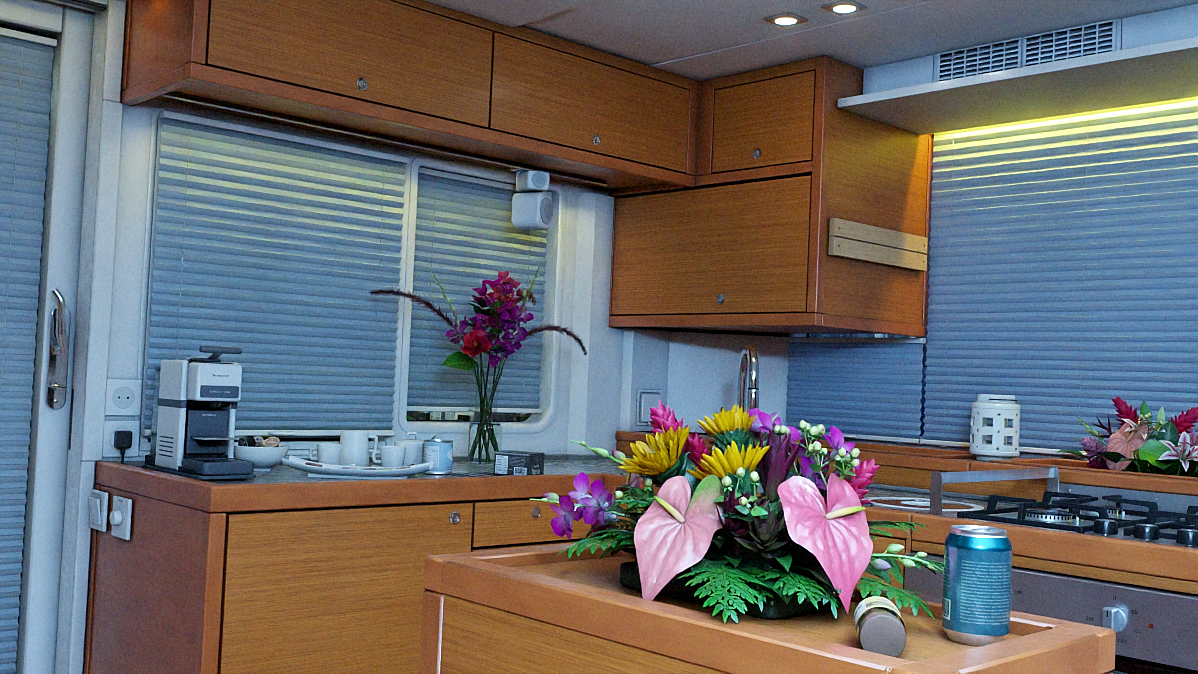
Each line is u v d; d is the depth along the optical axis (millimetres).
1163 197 3013
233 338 2848
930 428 3458
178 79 2449
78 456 2636
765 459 1365
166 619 2332
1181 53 2557
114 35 2663
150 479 2418
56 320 2641
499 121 2964
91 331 2630
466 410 3387
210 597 2211
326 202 3019
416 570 2530
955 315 3428
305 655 2348
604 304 3699
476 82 2914
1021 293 3285
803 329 3586
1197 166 2952
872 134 3312
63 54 2695
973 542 1169
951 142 3469
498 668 1368
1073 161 3195
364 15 2692
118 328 2683
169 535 2345
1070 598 2018
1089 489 2621
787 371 3884
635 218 3652
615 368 3733
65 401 2700
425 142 3103
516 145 3002
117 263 2681
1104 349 3102
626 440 3700
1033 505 2240
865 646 1082
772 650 1076
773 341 3885
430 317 3311
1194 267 2951
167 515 2357
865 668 1003
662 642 1177
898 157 3403
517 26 3006
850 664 1014
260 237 2901
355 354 3080
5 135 2641
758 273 3281
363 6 2690
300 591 2340
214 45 2444
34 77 2677
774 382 3881
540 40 3059
